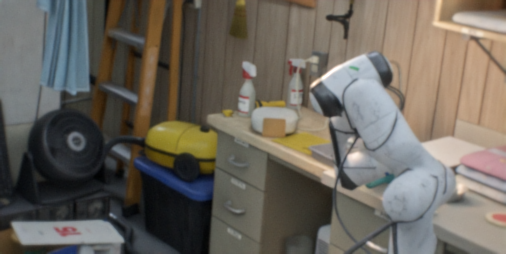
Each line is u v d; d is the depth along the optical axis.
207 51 4.315
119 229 4.261
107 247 3.501
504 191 2.561
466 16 2.643
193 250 3.948
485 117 3.003
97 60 5.275
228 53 4.174
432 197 1.905
